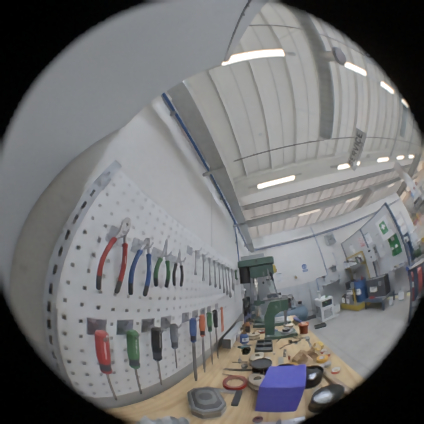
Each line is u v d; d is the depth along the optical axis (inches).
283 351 11.96
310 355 7.29
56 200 4.72
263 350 15.17
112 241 7.36
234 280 45.12
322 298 68.76
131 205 11.68
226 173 45.90
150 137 19.30
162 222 16.17
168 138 26.05
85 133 4.76
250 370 9.35
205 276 23.76
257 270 48.19
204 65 6.23
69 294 3.35
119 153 12.39
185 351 10.45
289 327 23.83
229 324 28.01
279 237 140.92
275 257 129.59
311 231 123.55
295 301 84.40
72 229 5.18
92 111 3.31
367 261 46.68
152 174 18.79
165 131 25.10
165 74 5.15
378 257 32.36
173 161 26.56
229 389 5.04
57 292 2.47
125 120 10.49
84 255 5.74
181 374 8.24
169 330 10.42
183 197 27.67
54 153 2.53
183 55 3.24
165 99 24.28
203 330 13.81
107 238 8.15
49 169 2.84
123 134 12.94
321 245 108.17
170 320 11.31
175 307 13.17
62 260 3.80
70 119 2.02
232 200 59.69
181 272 14.80
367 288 33.25
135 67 2.35
